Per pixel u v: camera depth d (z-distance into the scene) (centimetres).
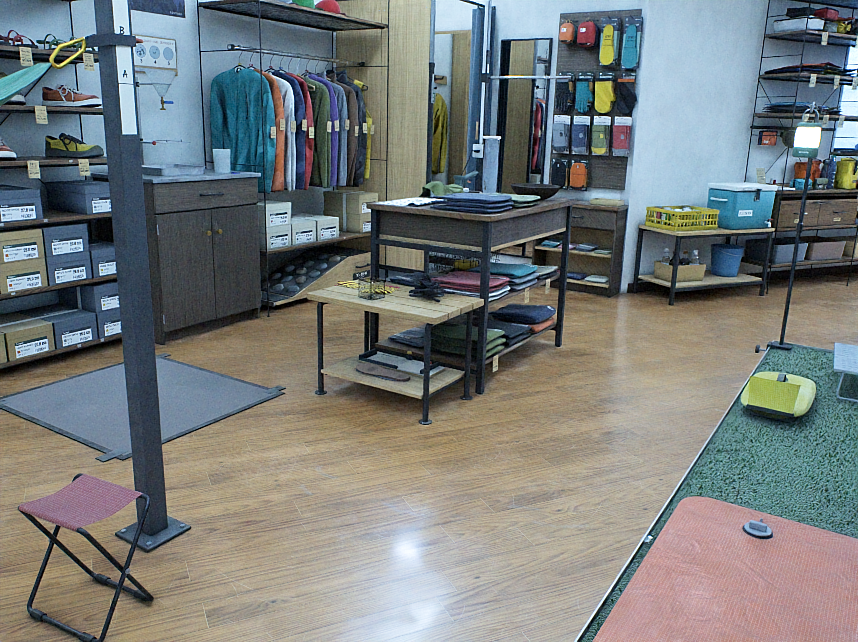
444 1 563.8
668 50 494.8
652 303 501.2
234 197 402.4
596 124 508.3
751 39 523.1
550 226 362.8
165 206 365.2
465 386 317.0
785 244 569.4
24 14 342.0
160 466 204.4
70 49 329.5
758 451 170.4
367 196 508.2
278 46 479.9
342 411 300.7
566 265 385.5
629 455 267.9
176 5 409.9
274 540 207.6
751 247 554.2
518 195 351.6
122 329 192.8
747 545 128.4
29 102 350.5
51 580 186.9
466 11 555.6
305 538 209.0
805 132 216.1
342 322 432.2
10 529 209.1
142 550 201.0
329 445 269.0
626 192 514.1
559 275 387.9
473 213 307.3
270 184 425.8
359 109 479.4
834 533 133.3
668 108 506.8
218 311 405.9
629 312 475.0
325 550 203.5
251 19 457.1
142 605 178.5
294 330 413.1
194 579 189.1
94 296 357.3
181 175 382.6
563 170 529.9
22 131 350.0
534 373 353.3
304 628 172.1
